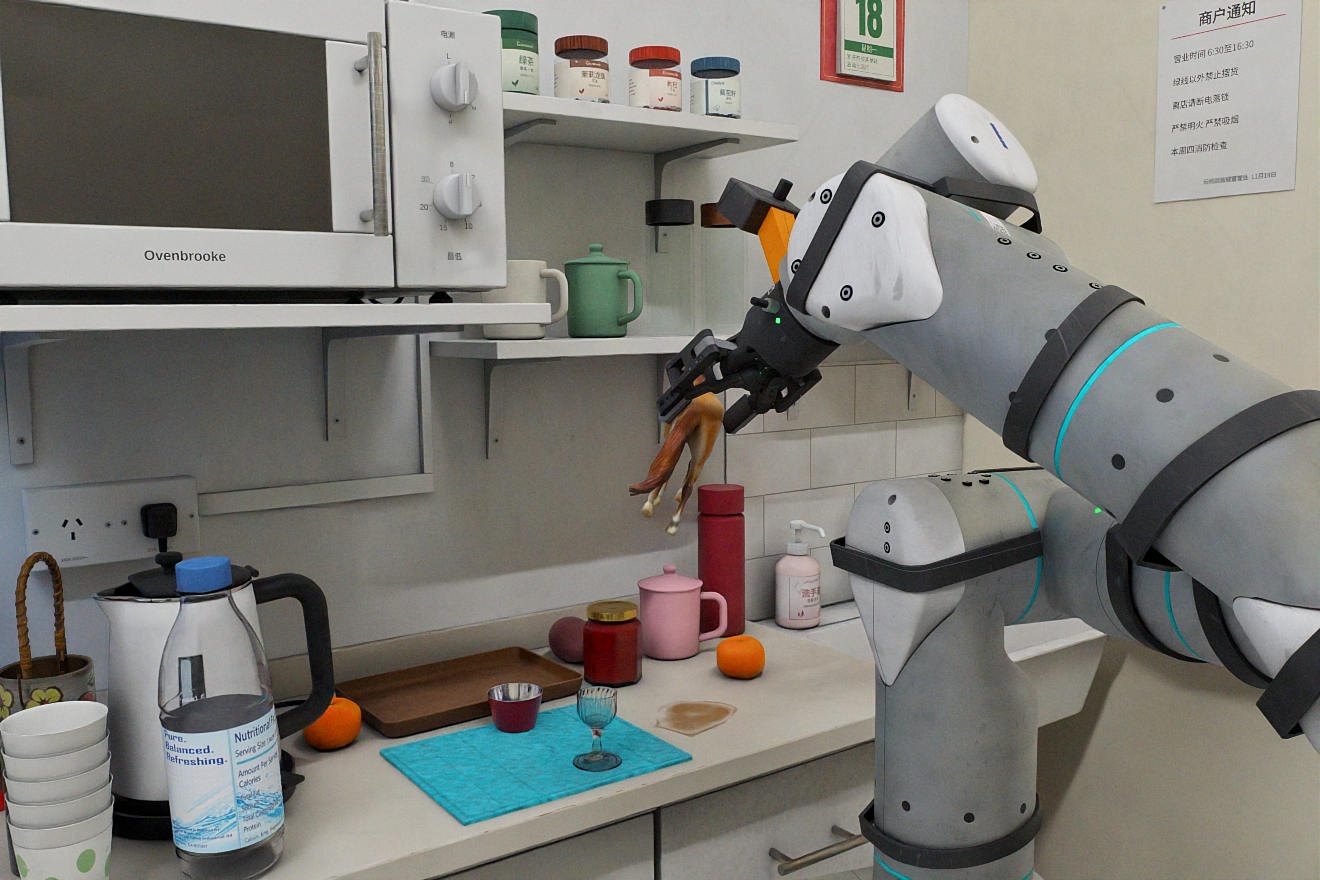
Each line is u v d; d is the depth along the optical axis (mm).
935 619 805
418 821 1011
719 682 1390
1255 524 502
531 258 1503
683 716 1270
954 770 817
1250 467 507
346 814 1027
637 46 1572
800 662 1466
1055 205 1840
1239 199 1589
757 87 1701
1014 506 821
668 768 1125
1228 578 519
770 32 1707
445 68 987
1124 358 564
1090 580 735
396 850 956
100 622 1232
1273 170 1545
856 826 1316
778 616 1742
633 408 1617
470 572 1488
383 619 1423
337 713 1175
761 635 1594
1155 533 540
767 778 1228
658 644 1478
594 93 1384
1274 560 498
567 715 1270
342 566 1387
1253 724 1626
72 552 1180
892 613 816
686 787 1119
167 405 1255
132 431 1236
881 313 670
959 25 1947
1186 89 1639
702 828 1180
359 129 968
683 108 1626
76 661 958
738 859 1213
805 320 882
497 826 1000
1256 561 504
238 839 887
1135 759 1789
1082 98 1784
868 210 676
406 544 1433
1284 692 500
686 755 1148
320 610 1107
